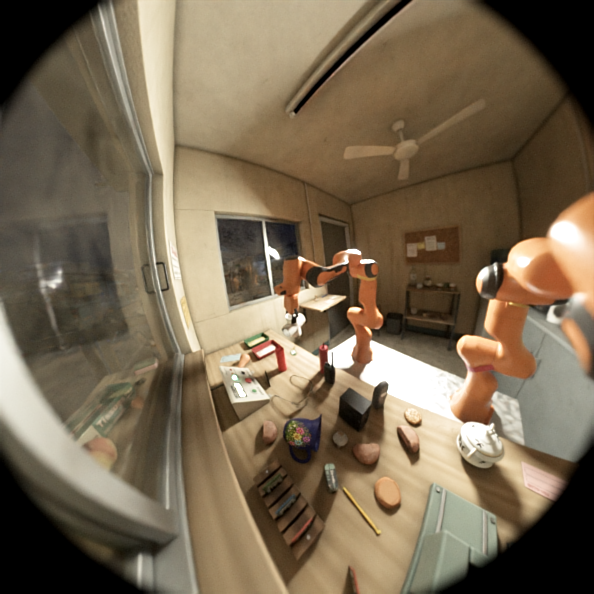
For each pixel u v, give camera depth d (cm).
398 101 46.9
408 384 54.8
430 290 139.7
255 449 31.9
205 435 20.5
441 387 45.5
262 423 41.8
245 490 19.9
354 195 196.4
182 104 41.2
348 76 38.0
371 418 37.5
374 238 217.1
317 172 134.5
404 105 48.5
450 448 18.8
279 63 32.4
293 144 91.1
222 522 7.1
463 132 52.3
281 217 134.5
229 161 93.8
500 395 26.9
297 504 15.8
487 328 26.0
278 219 139.6
